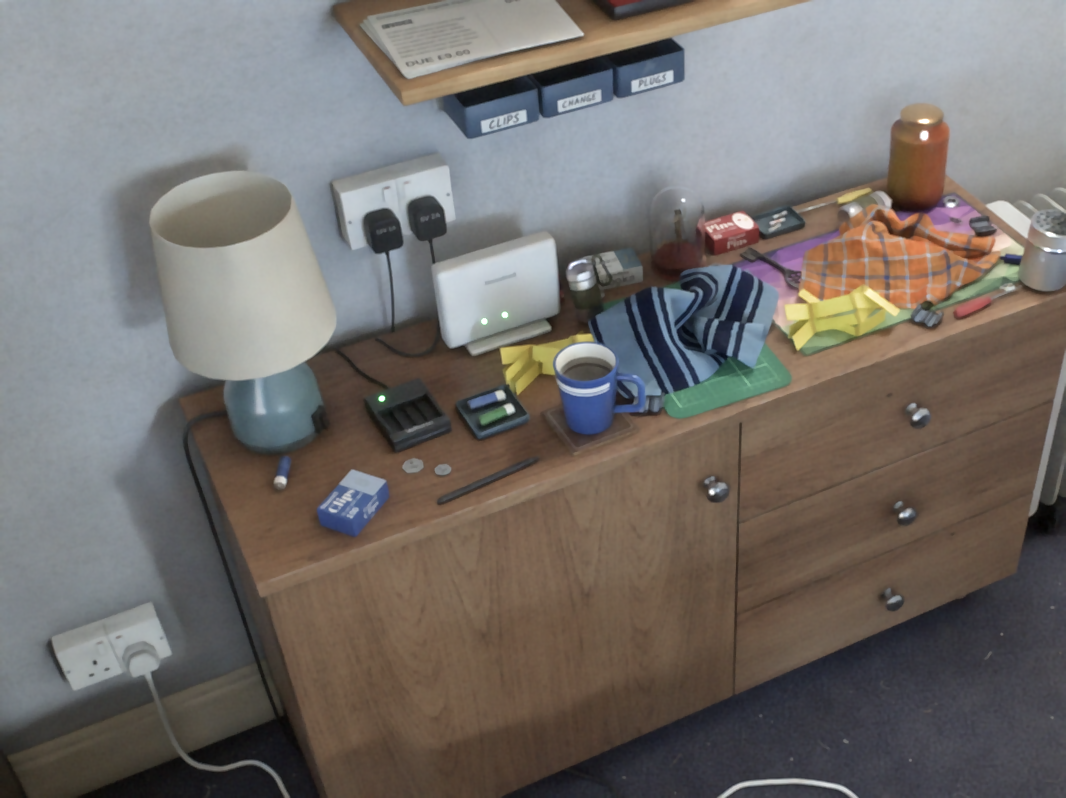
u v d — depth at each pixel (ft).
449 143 6.122
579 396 5.763
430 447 5.926
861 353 6.326
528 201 6.501
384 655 5.986
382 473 5.816
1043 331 6.763
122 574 6.719
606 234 6.832
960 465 7.124
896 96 7.162
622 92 6.023
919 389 6.588
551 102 5.889
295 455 5.906
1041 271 6.548
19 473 6.125
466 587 5.966
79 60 5.188
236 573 7.047
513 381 6.126
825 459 6.579
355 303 6.399
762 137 6.917
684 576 6.621
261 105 5.620
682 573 6.600
